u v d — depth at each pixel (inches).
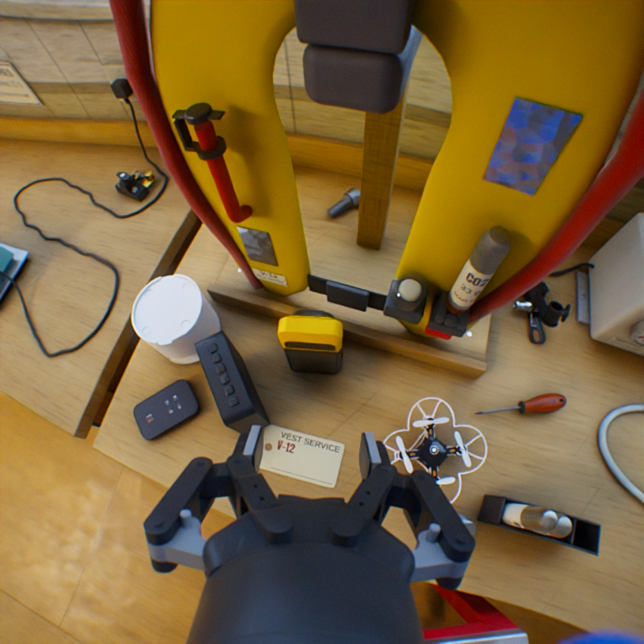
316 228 23.08
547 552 15.15
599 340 18.82
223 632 2.86
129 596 43.34
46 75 24.53
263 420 17.04
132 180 25.64
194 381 20.25
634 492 15.51
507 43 5.76
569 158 7.40
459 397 18.89
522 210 9.56
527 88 6.38
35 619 42.40
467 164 9.00
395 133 14.04
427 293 15.11
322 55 6.66
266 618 2.88
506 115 7.17
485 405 18.59
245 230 15.96
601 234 20.82
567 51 5.49
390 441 18.27
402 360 19.97
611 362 18.82
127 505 48.90
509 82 6.43
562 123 6.67
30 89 26.28
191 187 14.01
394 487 6.87
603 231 20.53
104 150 29.97
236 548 4.83
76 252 24.94
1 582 44.53
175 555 4.96
